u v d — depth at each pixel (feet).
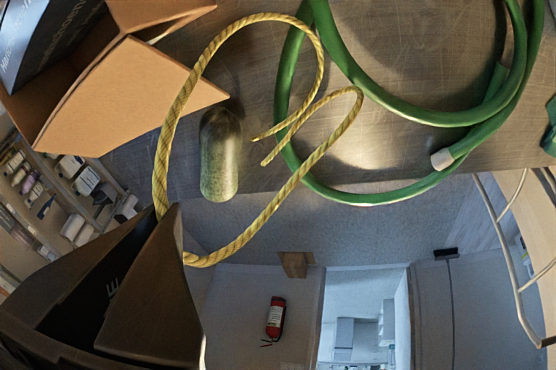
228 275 8.732
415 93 0.668
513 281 1.424
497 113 0.523
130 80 0.424
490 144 0.695
